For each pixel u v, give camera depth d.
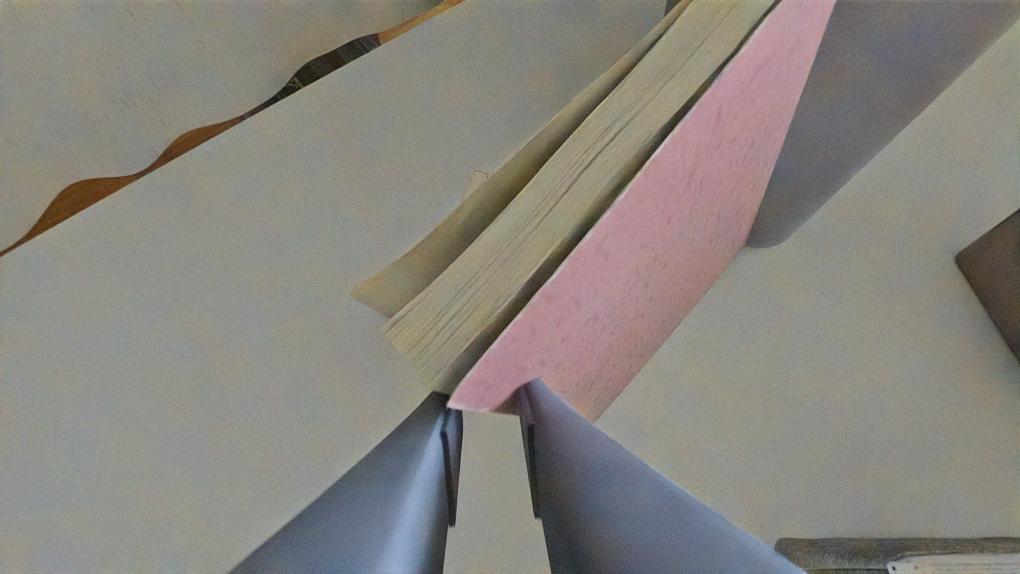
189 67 0.549
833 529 0.462
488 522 0.456
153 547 0.438
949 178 0.620
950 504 0.473
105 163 0.564
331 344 0.514
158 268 0.540
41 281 0.530
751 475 0.478
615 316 0.146
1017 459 0.491
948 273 0.569
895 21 0.315
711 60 0.091
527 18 0.702
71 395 0.486
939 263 0.573
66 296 0.525
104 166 0.567
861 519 0.466
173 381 0.494
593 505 0.057
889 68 0.338
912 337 0.537
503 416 0.492
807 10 0.105
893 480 0.480
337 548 0.051
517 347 0.096
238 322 0.520
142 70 0.532
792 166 0.440
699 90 0.091
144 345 0.507
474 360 0.094
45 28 0.448
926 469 0.485
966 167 0.628
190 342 0.510
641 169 0.089
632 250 0.115
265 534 0.445
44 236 0.550
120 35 0.497
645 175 0.091
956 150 0.638
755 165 0.160
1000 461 0.490
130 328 0.514
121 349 0.505
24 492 0.451
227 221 0.565
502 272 0.089
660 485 0.060
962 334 0.541
